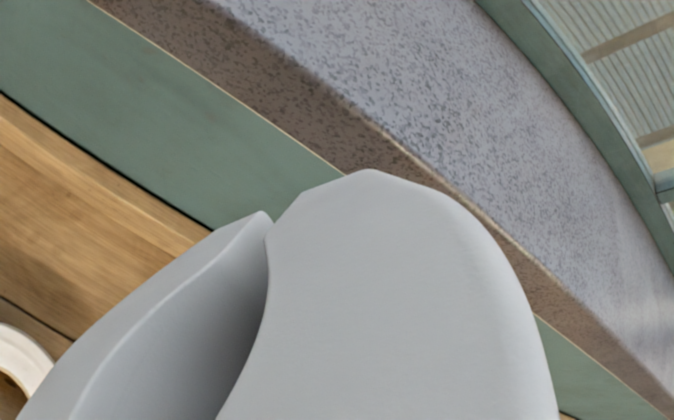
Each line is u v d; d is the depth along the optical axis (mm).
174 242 415
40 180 392
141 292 73
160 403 57
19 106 336
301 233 64
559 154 280
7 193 367
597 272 280
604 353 315
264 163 292
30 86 299
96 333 62
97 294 403
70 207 406
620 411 611
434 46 222
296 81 173
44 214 388
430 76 212
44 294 370
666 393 375
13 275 355
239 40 162
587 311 262
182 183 357
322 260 51
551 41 272
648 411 578
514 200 230
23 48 256
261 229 93
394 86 195
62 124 338
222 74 182
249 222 89
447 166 202
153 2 155
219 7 153
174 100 261
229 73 180
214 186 343
